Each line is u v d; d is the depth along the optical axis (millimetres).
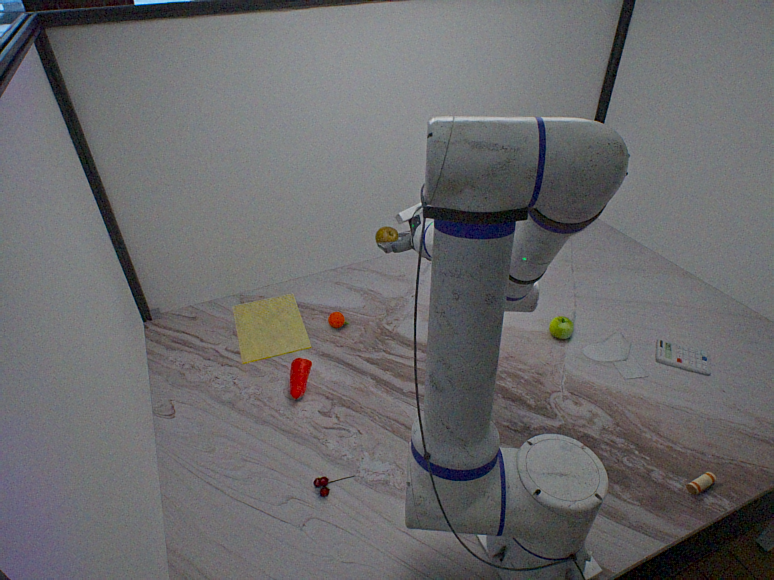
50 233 867
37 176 886
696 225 1792
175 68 1349
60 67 1247
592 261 1940
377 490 1183
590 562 1030
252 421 1354
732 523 1675
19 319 621
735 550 1832
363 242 1923
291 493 1181
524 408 1370
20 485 503
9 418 520
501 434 1303
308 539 1093
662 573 1553
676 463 1224
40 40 1185
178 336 1639
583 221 724
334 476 1215
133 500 922
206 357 1557
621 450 1256
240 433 1323
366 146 1705
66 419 688
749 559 1806
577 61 1862
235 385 1460
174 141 1449
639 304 1721
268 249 1772
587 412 1354
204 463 1252
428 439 859
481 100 1788
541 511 856
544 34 1744
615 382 1438
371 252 1966
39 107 1050
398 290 1815
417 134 1759
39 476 552
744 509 1713
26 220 756
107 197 1451
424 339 1602
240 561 1058
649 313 1682
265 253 1776
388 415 1360
